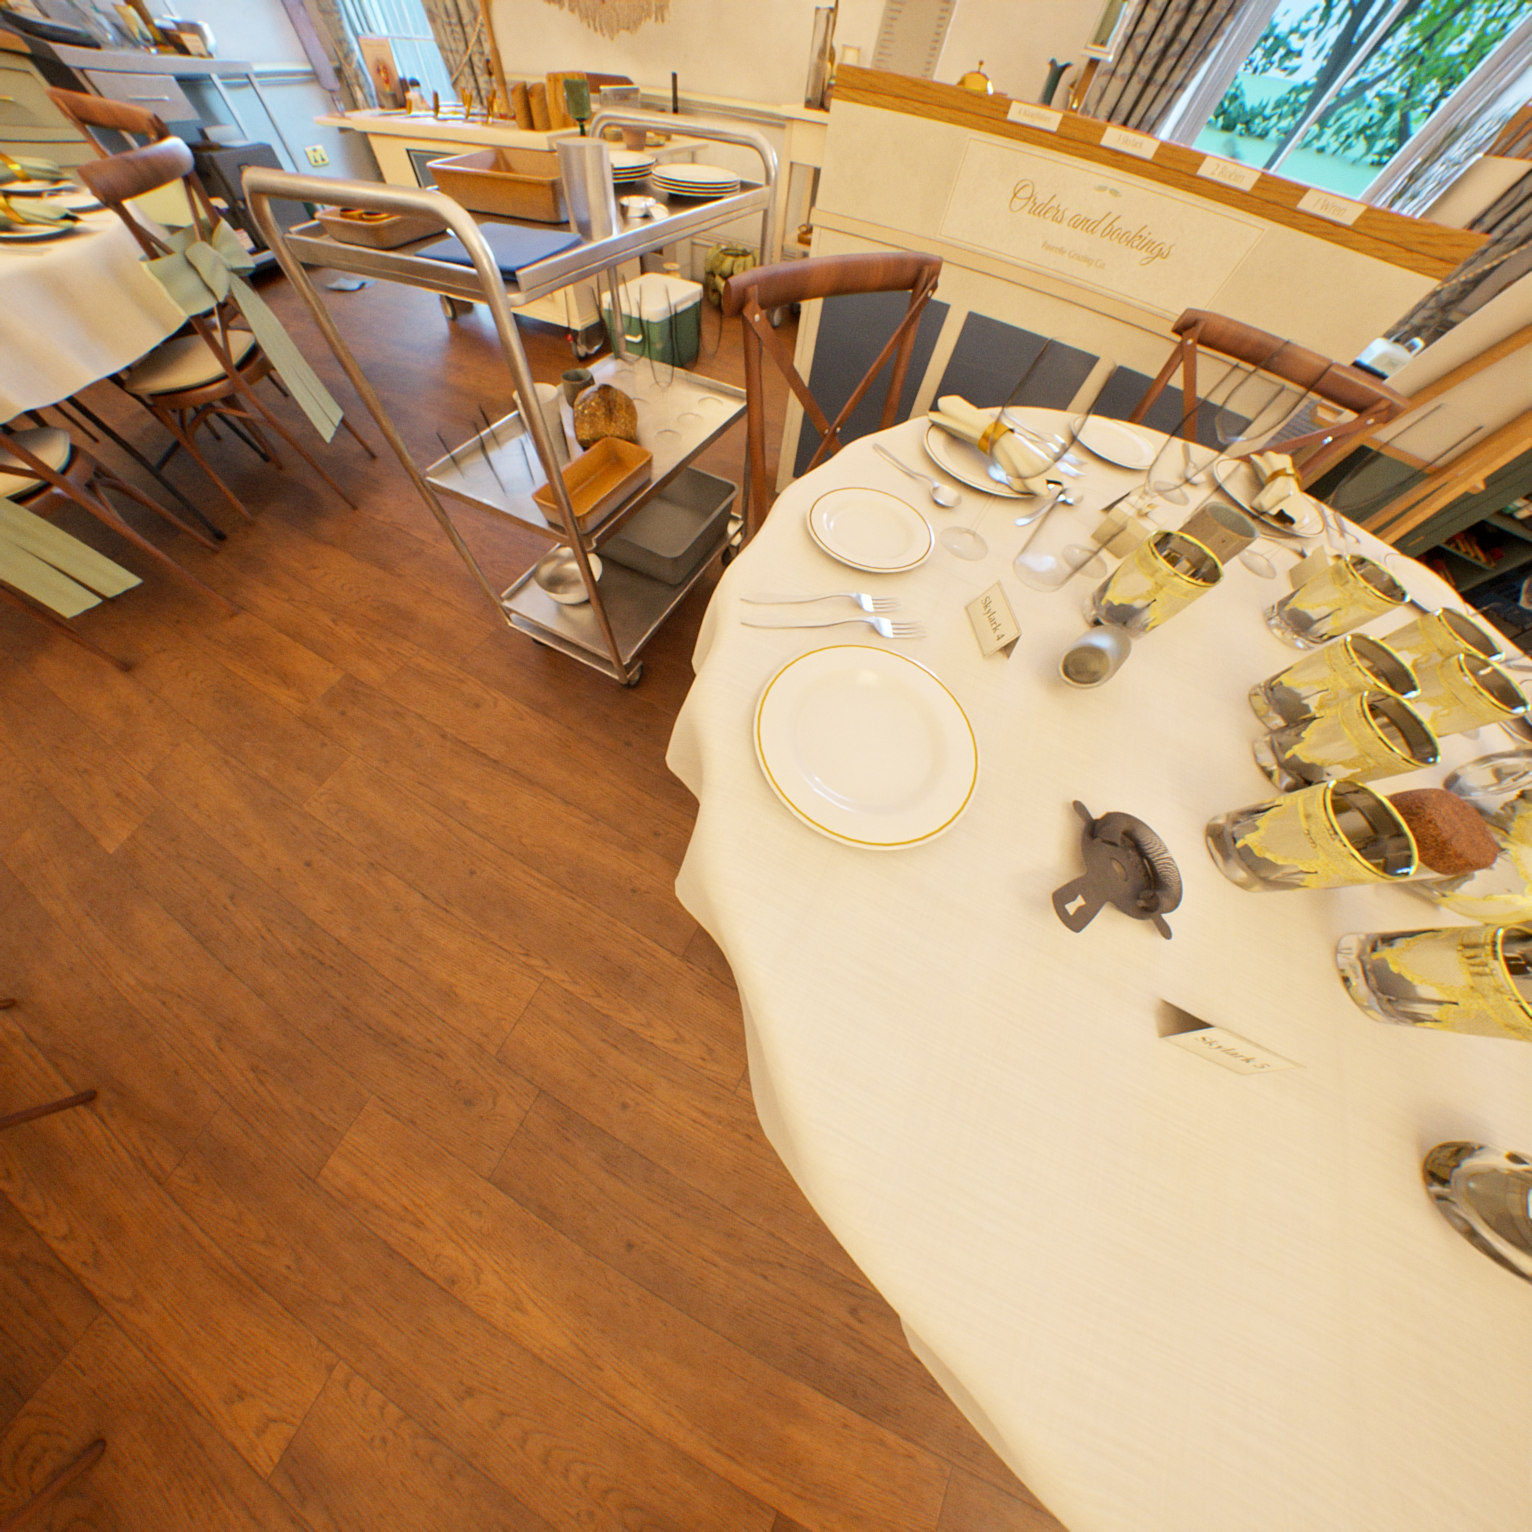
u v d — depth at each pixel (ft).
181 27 5.691
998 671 1.380
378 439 5.616
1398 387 2.796
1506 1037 0.777
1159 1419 0.656
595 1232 2.451
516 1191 2.501
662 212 1.819
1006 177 2.388
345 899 3.131
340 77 7.755
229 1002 2.759
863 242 2.982
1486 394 2.604
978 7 4.631
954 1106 0.866
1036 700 1.345
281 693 3.825
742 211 2.114
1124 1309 0.727
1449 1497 0.635
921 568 1.565
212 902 3.019
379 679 3.970
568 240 1.556
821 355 3.752
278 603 4.273
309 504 4.963
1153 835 1.174
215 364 3.536
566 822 3.536
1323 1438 0.652
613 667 3.684
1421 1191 0.828
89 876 2.987
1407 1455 0.650
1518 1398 0.693
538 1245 2.396
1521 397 2.542
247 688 3.818
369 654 4.082
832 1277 2.441
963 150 2.371
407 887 3.212
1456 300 4.620
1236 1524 0.603
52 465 2.835
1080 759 1.263
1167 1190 0.817
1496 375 2.515
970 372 3.357
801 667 1.259
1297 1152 0.855
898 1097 0.867
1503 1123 0.898
